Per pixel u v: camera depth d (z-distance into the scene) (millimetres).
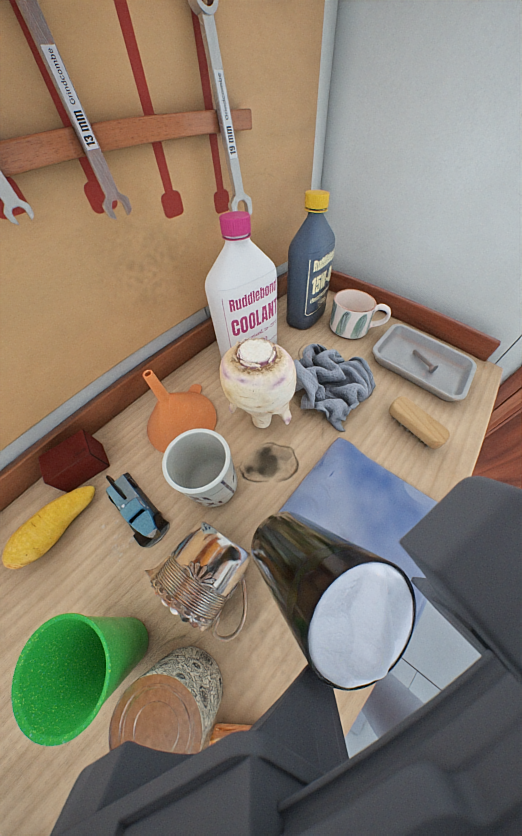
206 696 170
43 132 153
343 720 192
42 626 161
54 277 233
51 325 257
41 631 160
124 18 149
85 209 219
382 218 451
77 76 155
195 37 188
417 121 313
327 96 352
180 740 142
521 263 349
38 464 326
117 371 379
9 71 128
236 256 298
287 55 257
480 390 413
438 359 455
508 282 379
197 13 170
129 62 171
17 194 174
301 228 369
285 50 251
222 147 281
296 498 310
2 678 206
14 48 123
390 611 97
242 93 254
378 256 512
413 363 449
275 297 382
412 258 467
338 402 367
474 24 211
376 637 91
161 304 360
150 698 156
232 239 282
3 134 146
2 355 231
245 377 257
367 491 317
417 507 297
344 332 479
